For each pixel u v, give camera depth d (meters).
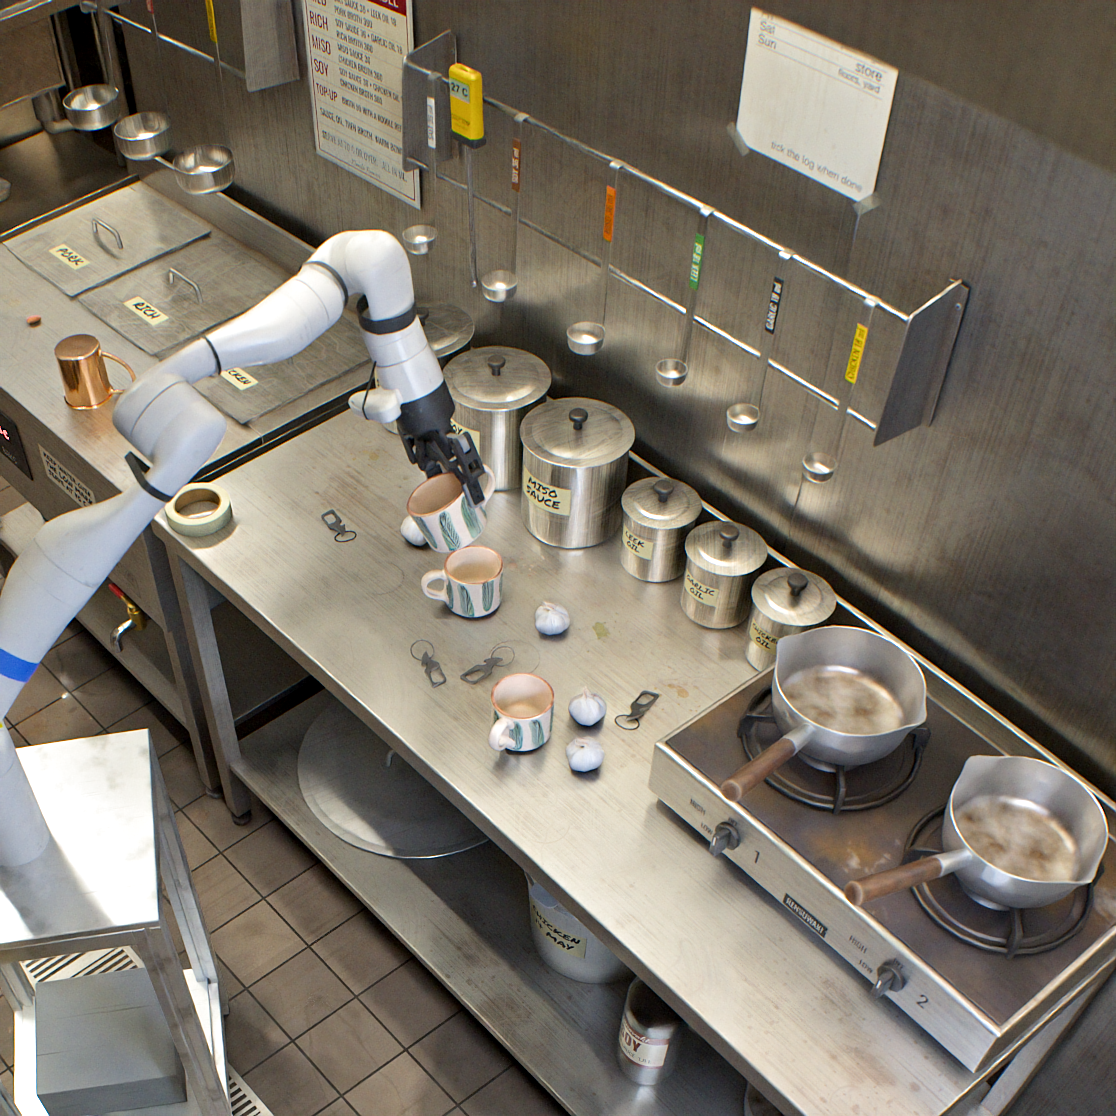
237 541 2.121
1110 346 1.330
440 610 2.019
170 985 1.947
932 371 1.528
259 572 2.083
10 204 3.799
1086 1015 2.000
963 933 1.562
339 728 2.682
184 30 2.287
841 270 1.552
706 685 1.918
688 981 1.691
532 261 1.987
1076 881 1.521
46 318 2.468
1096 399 1.385
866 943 1.607
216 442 1.465
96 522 1.482
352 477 2.178
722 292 1.730
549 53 1.683
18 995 2.480
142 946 1.851
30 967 2.721
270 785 2.646
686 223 1.700
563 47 1.657
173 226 2.587
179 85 2.419
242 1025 2.628
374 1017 2.617
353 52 1.976
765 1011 1.664
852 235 1.505
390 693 1.946
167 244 2.554
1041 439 1.477
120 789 1.912
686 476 2.021
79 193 3.797
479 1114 2.507
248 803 2.810
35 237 2.608
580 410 1.932
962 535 1.662
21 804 1.777
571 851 1.795
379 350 1.573
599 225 1.828
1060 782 1.537
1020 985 1.525
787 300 1.651
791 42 1.389
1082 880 1.474
